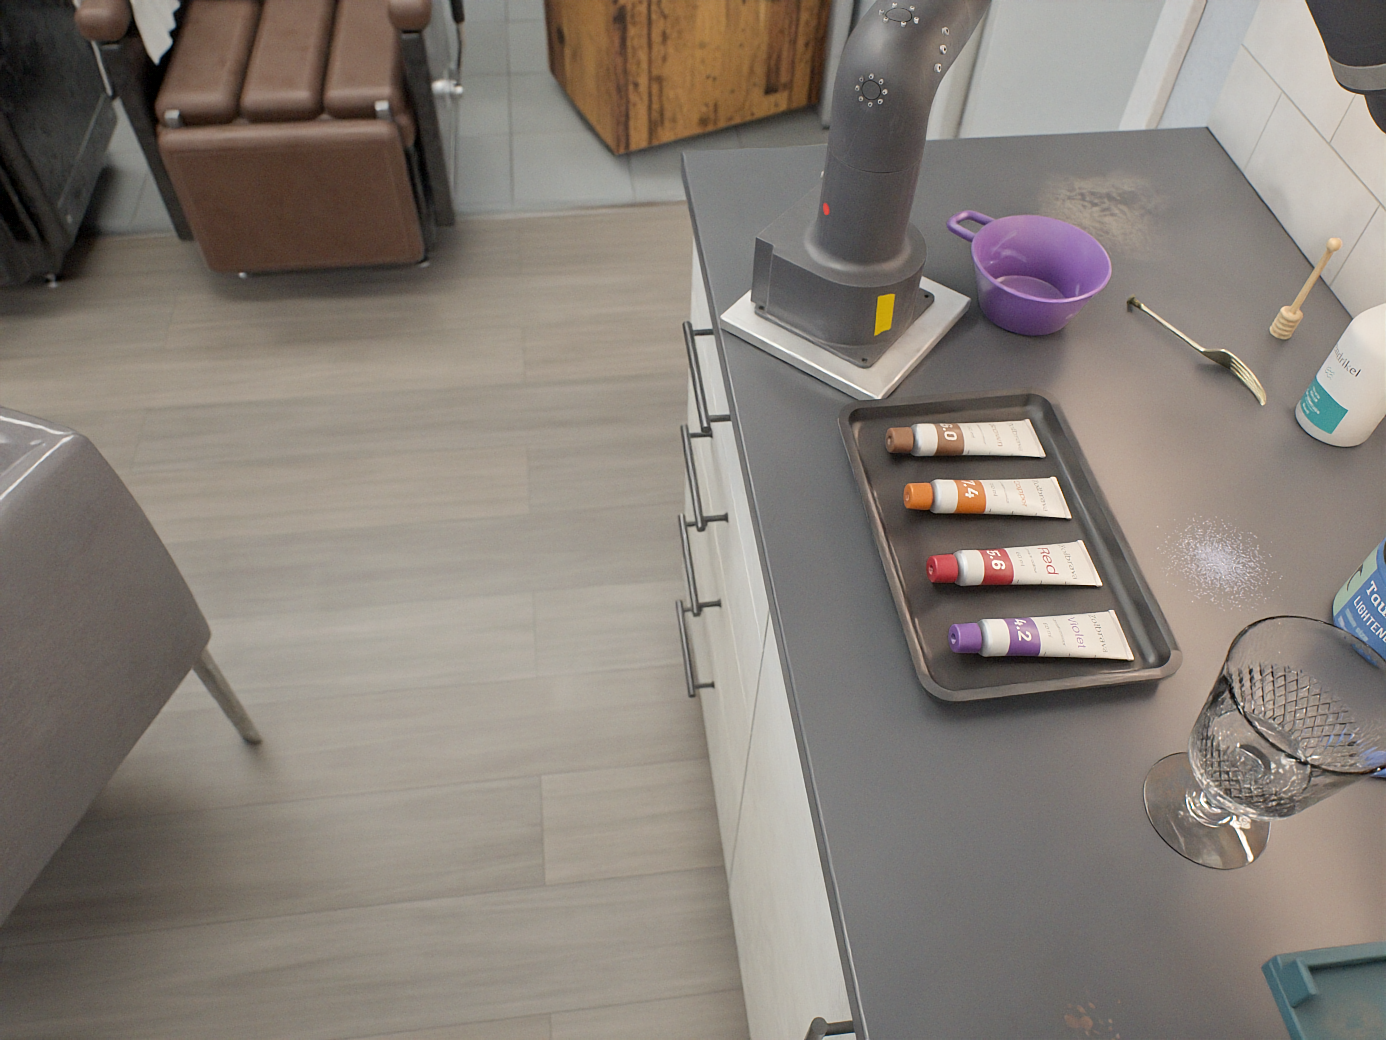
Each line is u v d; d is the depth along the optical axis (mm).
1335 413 931
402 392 2254
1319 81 1083
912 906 691
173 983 1516
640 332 2390
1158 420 970
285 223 2226
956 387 990
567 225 2625
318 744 1750
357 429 2186
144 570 1330
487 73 3054
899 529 879
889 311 965
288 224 2229
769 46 2706
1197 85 1301
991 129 2380
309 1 2344
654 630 1903
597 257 2551
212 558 1976
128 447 2139
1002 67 2265
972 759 756
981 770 751
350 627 1891
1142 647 813
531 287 2476
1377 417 925
